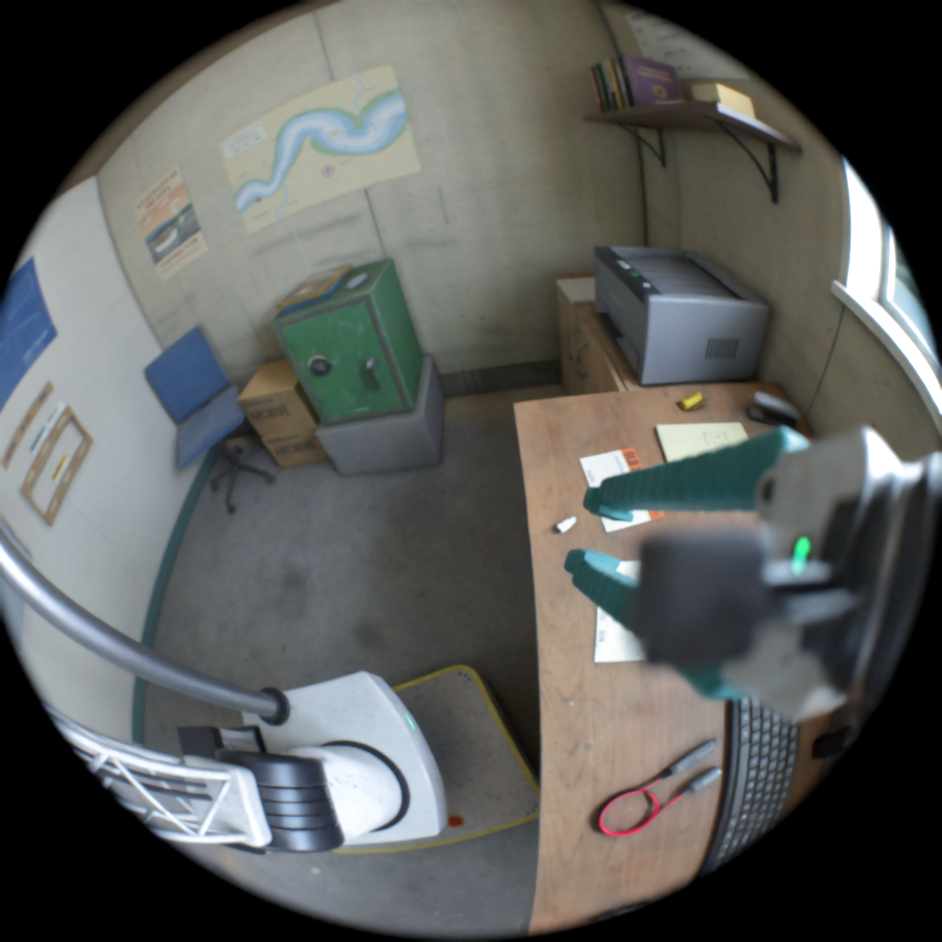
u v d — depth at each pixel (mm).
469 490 1552
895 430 225
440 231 1282
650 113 433
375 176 1069
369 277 1201
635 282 677
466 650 1104
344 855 531
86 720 420
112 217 803
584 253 1323
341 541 1494
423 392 1563
